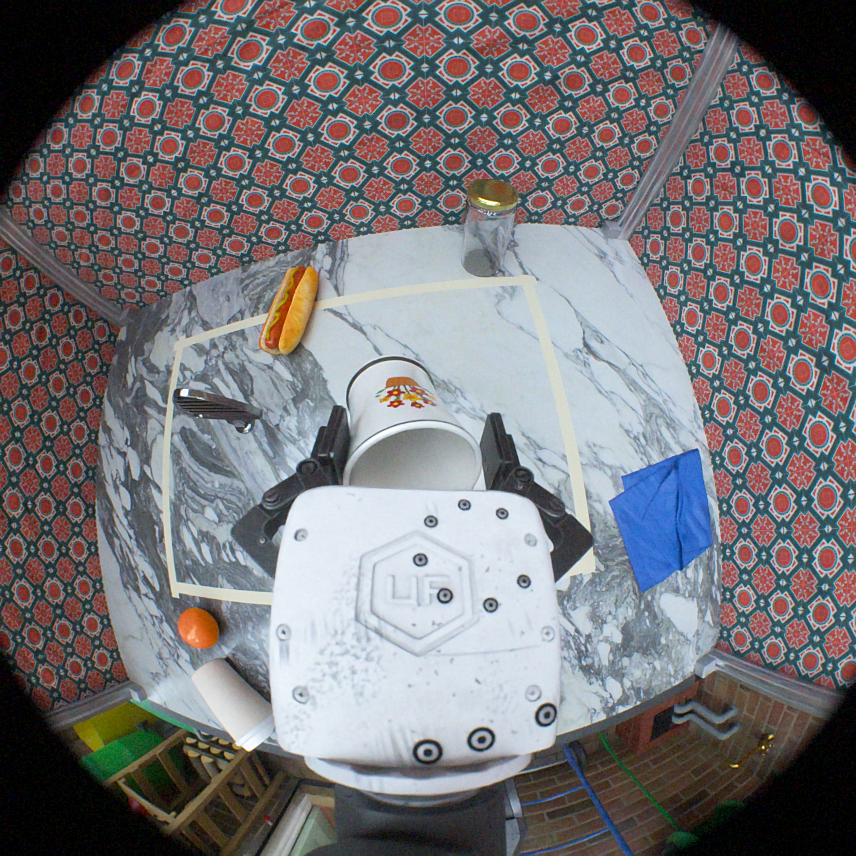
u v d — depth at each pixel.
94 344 0.370
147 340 0.433
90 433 0.363
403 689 0.063
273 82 0.169
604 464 0.372
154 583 0.325
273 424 0.388
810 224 0.107
